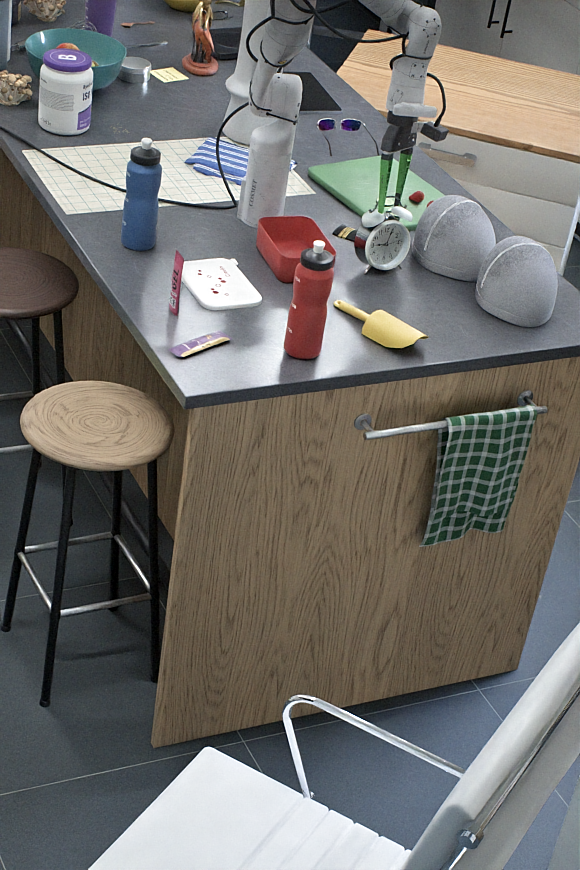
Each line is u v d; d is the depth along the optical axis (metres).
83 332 4.615
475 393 3.355
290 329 3.171
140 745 3.628
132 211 3.416
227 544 3.335
